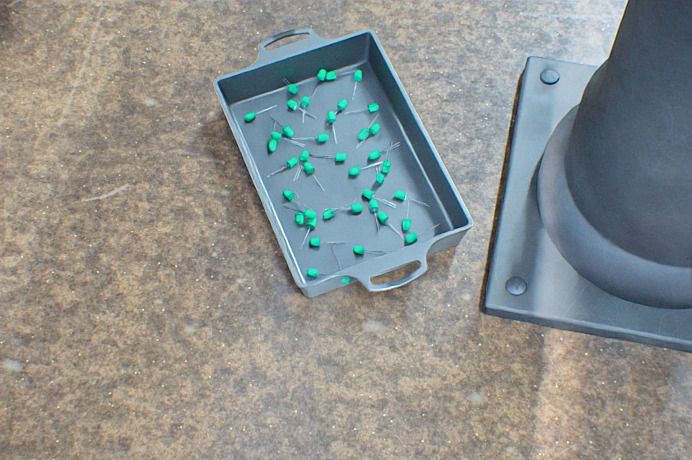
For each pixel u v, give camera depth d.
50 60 1.514
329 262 1.344
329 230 1.366
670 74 0.982
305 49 1.437
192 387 1.274
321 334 1.302
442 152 1.423
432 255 1.350
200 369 1.285
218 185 1.408
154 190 1.407
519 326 1.300
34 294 1.339
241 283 1.338
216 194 1.401
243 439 1.242
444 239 1.309
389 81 1.432
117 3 1.561
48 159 1.434
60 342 1.306
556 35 1.512
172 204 1.396
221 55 1.511
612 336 1.280
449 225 1.365
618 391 1.257
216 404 1.263
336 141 1.426
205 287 1.337
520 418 1.245
